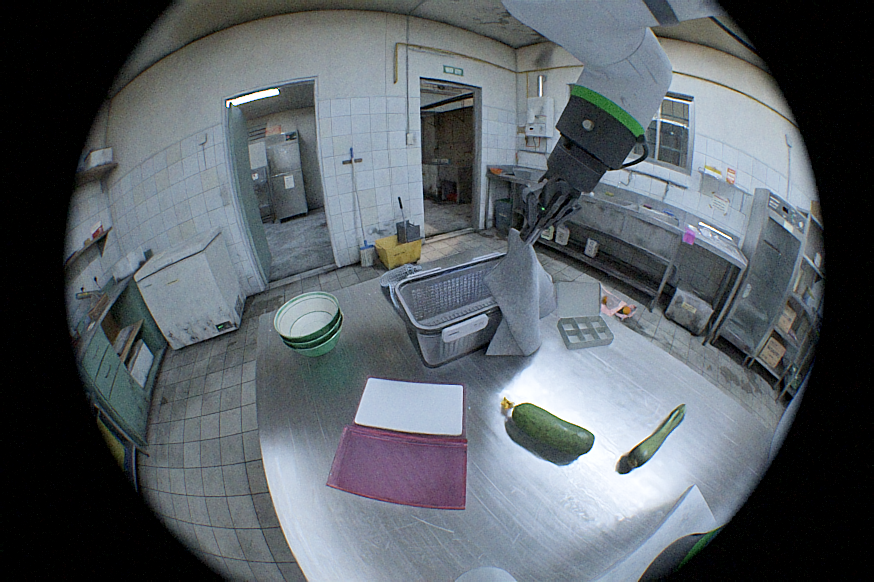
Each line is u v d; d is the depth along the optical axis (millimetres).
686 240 1178
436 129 5379
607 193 2108
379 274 2322
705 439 143
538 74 2302
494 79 2455
